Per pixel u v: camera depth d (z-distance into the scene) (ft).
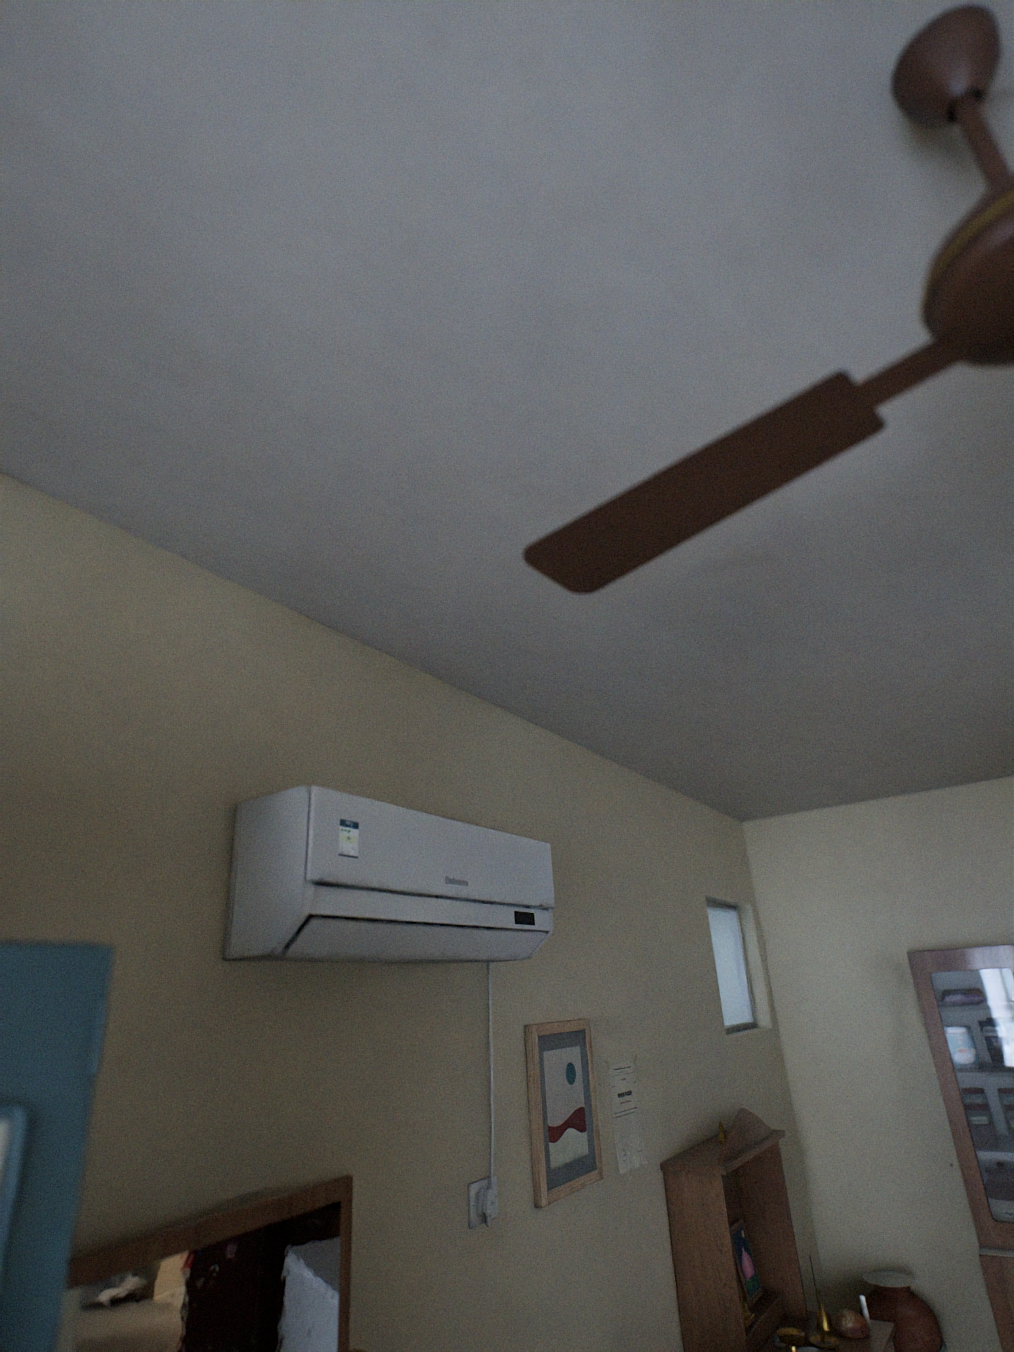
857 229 3.101
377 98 2.552
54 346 3.406
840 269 3.271
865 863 12.888
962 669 7.689
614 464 4.391
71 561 4.358
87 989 2.279
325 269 3.130
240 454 4.131
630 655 6.897
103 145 2.639
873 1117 11.746
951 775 11.812
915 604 6.277
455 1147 5.699
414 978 5.809
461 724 7.260
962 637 6.952
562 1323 6.192
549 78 2.526
